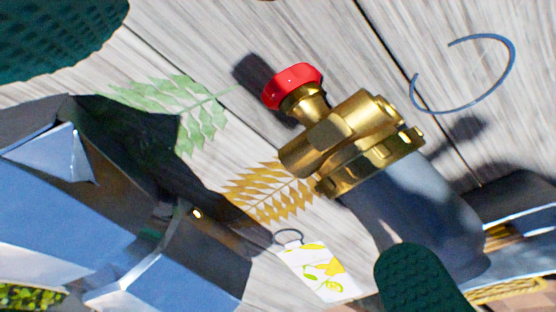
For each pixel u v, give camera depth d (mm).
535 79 224
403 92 223
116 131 229
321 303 445
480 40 201
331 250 356
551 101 237
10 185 145
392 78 215
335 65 206
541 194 262
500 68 216
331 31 191
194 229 225
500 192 280
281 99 186
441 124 245
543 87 228
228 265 242
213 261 231
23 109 170
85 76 200
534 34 203
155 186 224
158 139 235
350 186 174
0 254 159
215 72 203
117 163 188
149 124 227
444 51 204
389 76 214
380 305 1146
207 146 244
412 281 116
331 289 411
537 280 800
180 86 207
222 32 187
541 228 342
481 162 275
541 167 284
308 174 192
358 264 380
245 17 182
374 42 197
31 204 152
